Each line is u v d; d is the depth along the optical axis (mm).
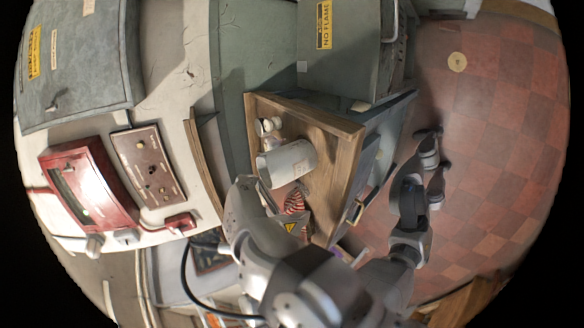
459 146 543
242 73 500
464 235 408
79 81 134
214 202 397
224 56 448
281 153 281
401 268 156
